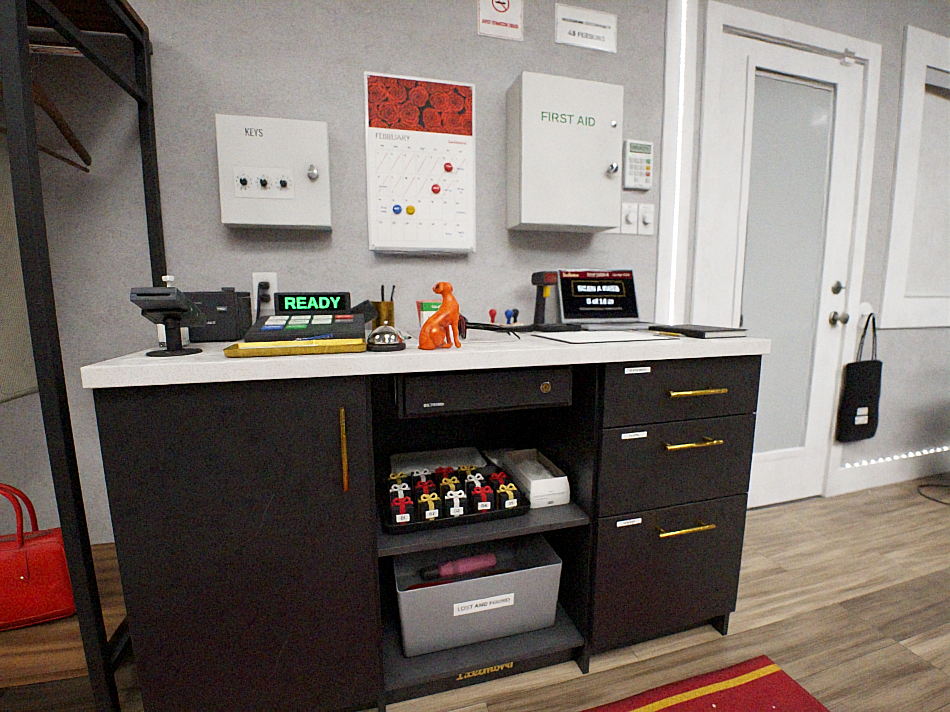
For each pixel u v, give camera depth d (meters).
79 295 1.208
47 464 1.241
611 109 1.396
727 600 1.217
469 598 1.082
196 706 0.862
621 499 1.068
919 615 1.306
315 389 0.842
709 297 1.778
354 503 0.893
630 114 1.578
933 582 1.456
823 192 1.896
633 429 1.049
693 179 1.684
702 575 1.177
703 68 1.624
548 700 1.066
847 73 1.820
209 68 1.217
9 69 0.679
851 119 1.859
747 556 1.649
